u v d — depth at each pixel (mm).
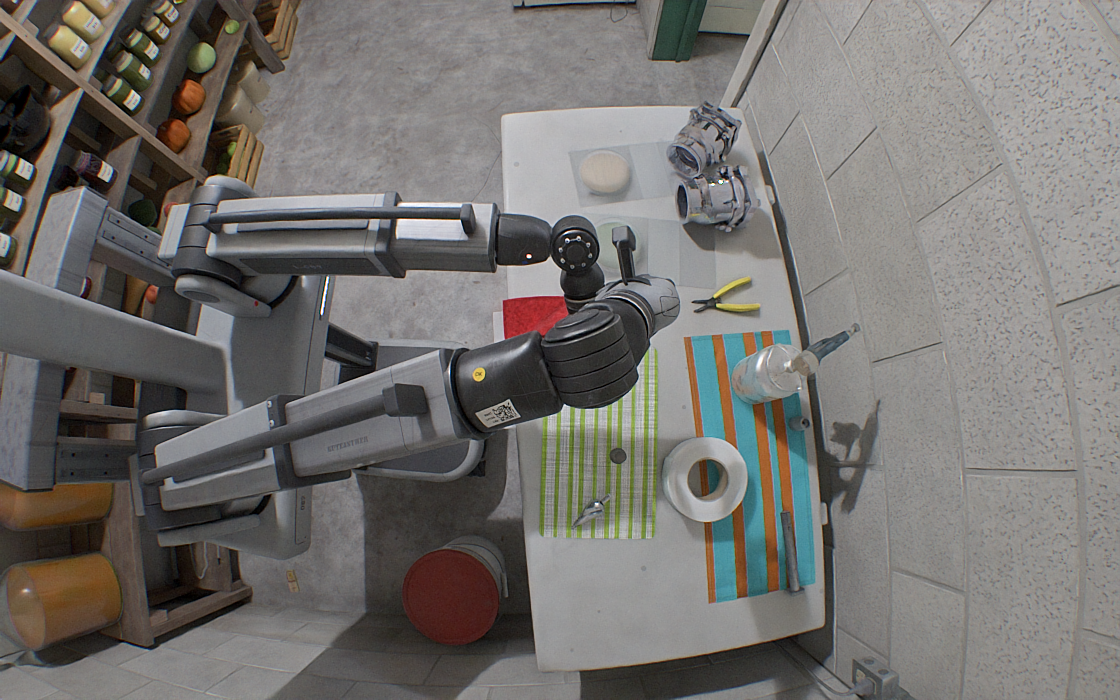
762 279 893
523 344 315
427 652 1219
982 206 450
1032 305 391
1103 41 214
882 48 565
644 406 844
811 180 885
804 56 797
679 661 1068
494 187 1876
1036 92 320
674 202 925
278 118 1983
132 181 1344
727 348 865
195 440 390
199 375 558
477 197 1867
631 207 922
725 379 854
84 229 404
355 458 335
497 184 1879
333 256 493
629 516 807
